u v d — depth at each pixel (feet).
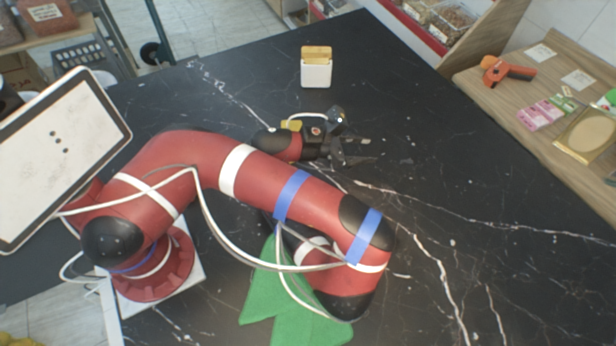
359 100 4.099
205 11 10.366
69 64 7.768
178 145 2.068
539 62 4.838
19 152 1.475
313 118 3.929
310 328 2.655
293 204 1.940
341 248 1.925
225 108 4.005
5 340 4.571
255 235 3.114
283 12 9.456
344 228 1.873
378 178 3.475
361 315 2.142
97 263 1.965
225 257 2.996
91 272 5.898
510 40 5.665
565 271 2.957
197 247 3.045
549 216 3.252
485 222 3.210
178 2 10.625
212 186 2.166
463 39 5.040
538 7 5.076
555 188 3.428
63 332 5.371
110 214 1.832
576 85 4.576
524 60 4.864
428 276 2.919
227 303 2.781
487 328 2.695
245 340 2.630
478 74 4.689
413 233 3.140
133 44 9.433
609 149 3.974
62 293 5.700
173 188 1.993
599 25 4.484
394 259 3.000
